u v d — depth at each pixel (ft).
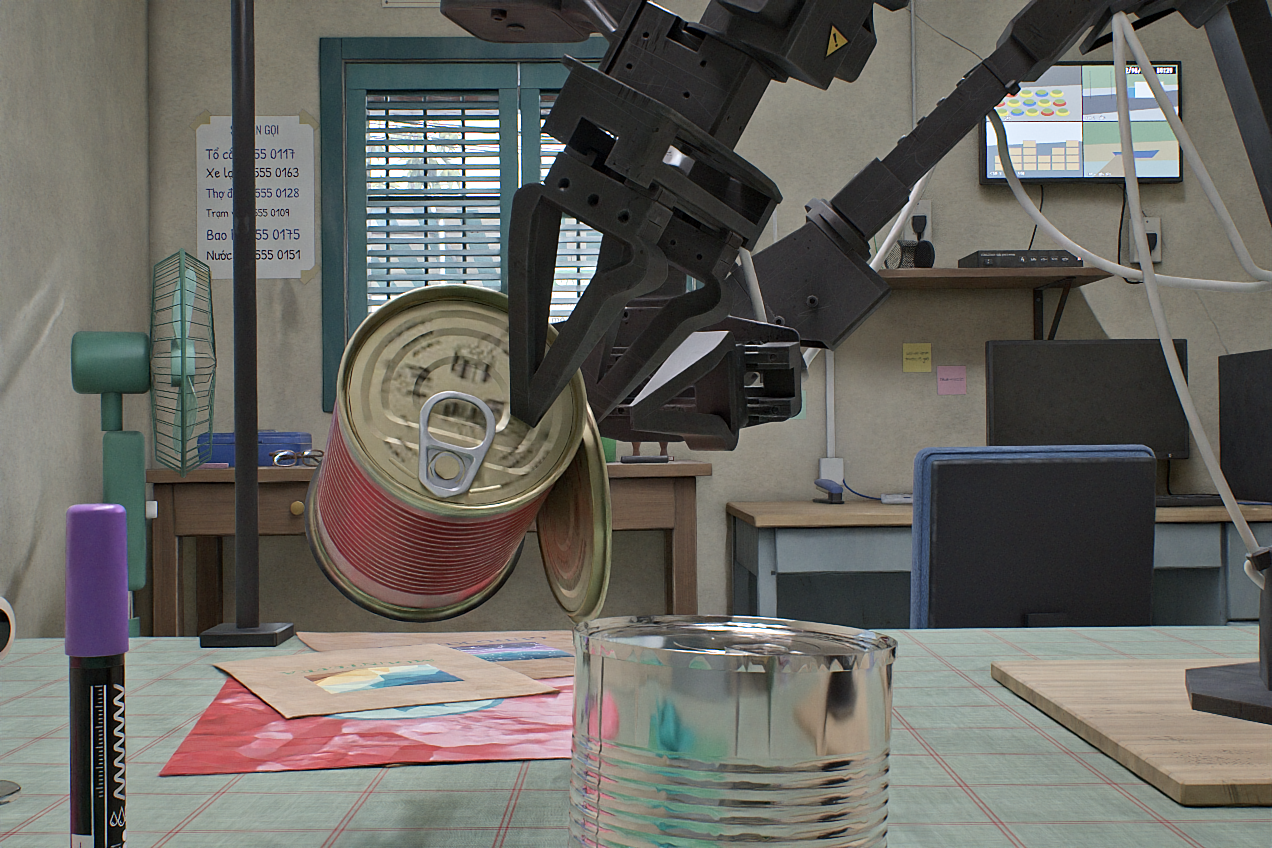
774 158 12.987
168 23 12.841
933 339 13.010
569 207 1.621
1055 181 12.813
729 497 12.938
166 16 12.841
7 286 9.631
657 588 12.910
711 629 1.264
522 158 12.939
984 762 2.404
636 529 11.392
